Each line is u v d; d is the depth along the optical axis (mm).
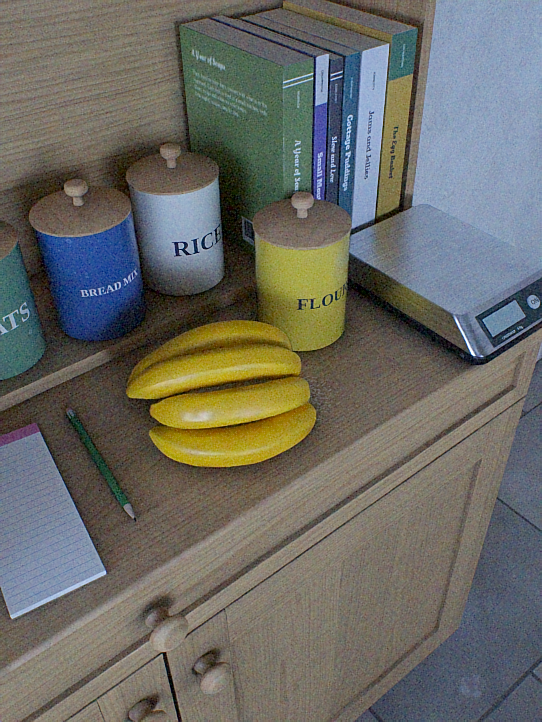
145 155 927
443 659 1468
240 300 893
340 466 705
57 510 642
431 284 825
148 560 609
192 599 731
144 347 826
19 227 867
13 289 714
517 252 874
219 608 760
